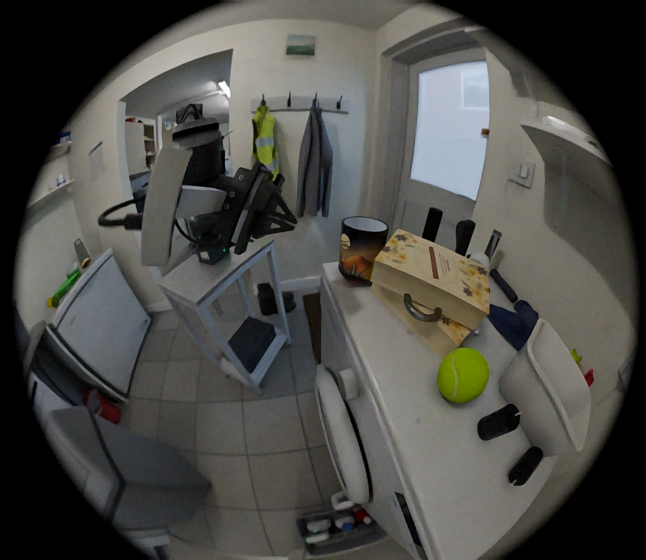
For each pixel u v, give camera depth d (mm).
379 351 232
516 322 228
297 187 1035
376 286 308
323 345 552
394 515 130
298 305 1497
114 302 734
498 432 101
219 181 161
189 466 490
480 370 134
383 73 508
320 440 759
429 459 122
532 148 143
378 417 187
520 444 91
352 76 558
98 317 546
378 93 642
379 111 739
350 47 354
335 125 827
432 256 244
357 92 658
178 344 1114
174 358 1018
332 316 351
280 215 190
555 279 218
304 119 764
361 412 247
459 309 204
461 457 114
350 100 702
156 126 945
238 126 686
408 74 476
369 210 1258
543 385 90
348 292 320
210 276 508
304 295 1567
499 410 117
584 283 116
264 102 607
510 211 325
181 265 565
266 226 211
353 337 252
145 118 713
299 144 880
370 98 696
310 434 782
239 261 573
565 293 186
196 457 566
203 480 449
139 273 1046
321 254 1492
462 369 144
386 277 251
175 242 1775
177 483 282
